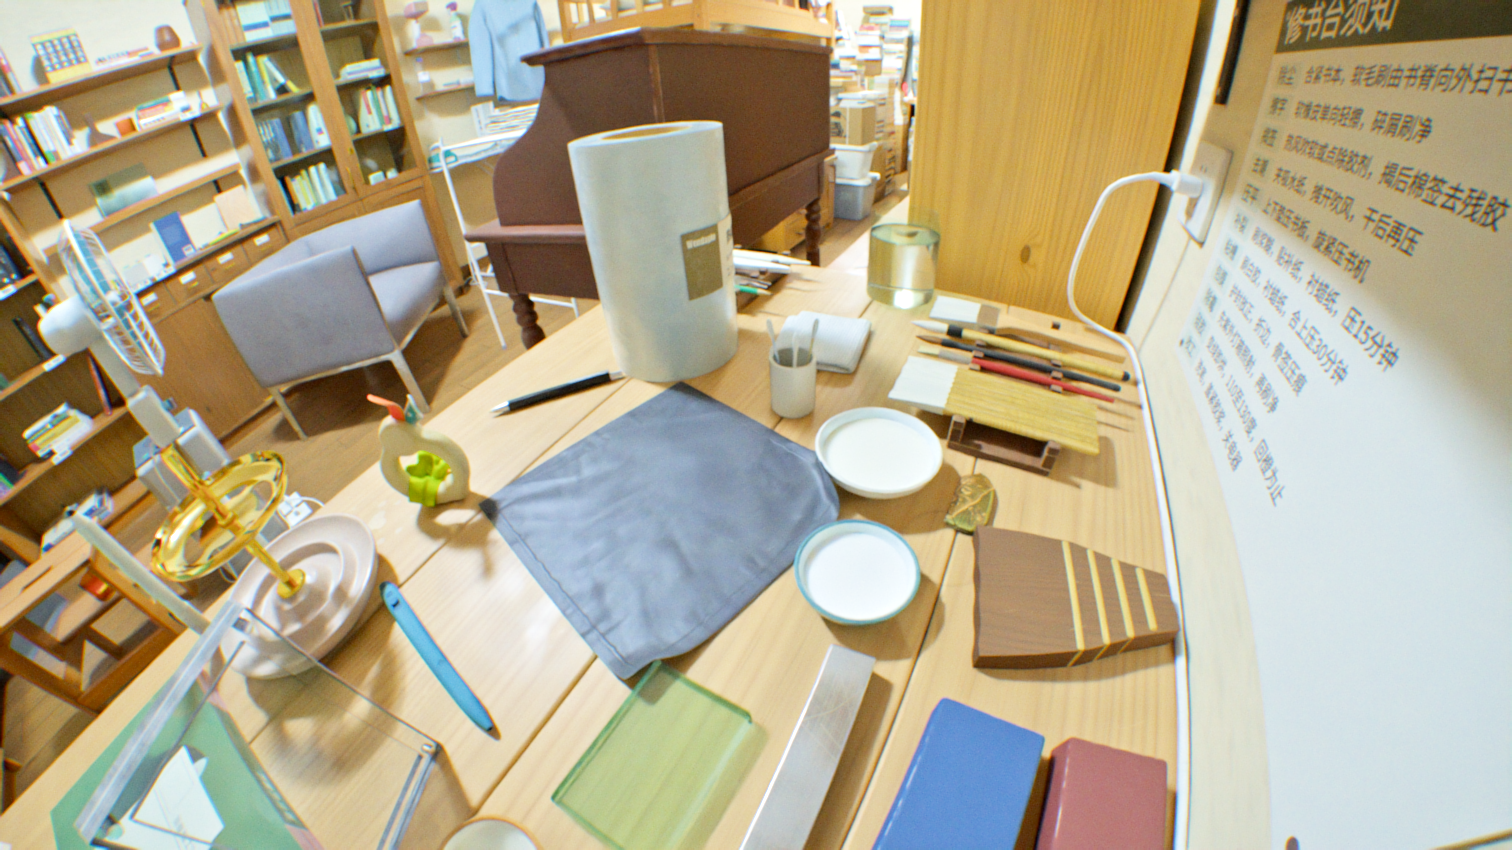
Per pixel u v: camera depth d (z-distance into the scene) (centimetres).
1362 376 13.3
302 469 152.7
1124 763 17.1
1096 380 39.4
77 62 72.2
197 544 122.1
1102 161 45.0
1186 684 20.9
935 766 18.5
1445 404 8.8
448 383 192.0
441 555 31.4
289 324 134.8
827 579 27.6
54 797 12.8
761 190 109.0
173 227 125.8
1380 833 6.6
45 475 103.7
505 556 31.3
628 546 31.7
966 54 44.9
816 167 149.4
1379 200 12.2
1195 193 33.4
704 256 40.1
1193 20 31.1
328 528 30.5
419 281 178.1
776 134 110.3
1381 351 12.2
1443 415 8.8
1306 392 17.2
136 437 140.4
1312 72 16.2
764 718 23.1
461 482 34.2
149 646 76.6
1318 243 16.9
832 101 292.1
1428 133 9.0
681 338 43.8
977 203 55.4
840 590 27.0
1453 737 5.8
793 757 20.0
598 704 23.7
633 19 238.4
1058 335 45.0
